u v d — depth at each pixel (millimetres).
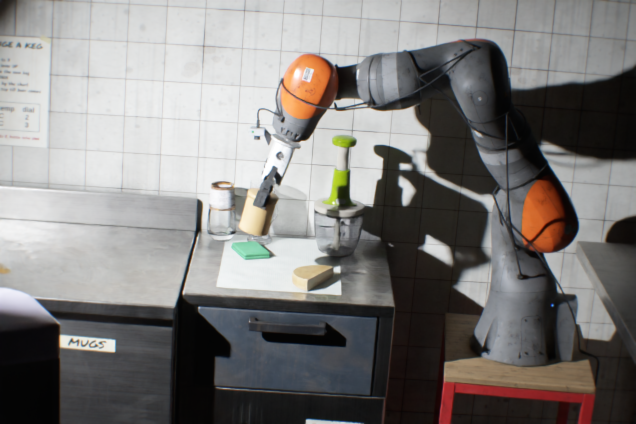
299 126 3260
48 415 2625
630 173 3726
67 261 3434
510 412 3929
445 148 3703
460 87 3146
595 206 3752
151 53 3624
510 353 3433
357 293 3364
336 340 3322
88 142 3693
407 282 3812
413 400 3915
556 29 3611
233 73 3641
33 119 3670
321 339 3321
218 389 3360
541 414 3932
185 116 3674
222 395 3364
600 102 3668
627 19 3603
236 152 3703
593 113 3677
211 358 3334
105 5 3586
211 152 3703
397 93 3197
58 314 3218
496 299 3460
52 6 3585
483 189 3737
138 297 3230
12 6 3584
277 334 3317
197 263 3493
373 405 3374
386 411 3925
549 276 3462
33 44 3611
